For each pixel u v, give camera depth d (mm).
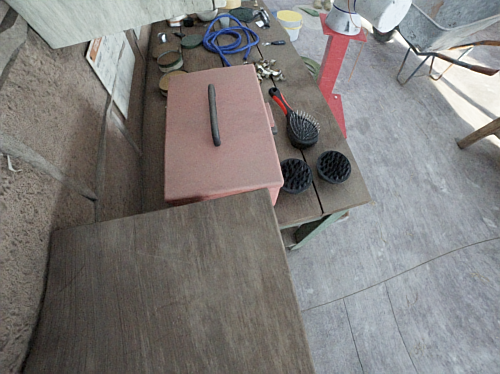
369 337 1097
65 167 274
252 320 186
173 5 264
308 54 2074
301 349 173
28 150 205
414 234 1340
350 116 1743
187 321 186
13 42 218
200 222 225
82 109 336
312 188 557
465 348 1060
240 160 434
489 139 1652
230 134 458
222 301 194
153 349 173
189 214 228
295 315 187
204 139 455
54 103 263
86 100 351
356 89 1874
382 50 2159
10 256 174
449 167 1543
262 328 183
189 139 456
